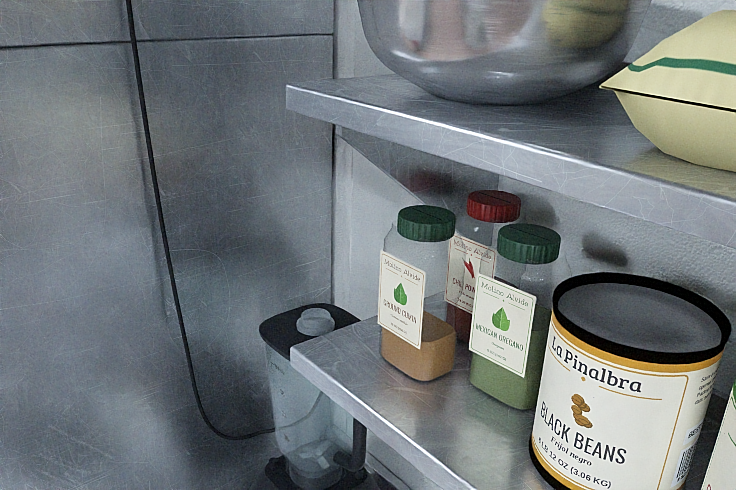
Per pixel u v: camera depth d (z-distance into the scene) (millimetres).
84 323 994
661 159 456
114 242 984
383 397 756
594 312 606
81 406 1035
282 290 1222
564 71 562
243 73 1029
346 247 1240
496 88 582
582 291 647
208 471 1250
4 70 816
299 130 1131
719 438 523
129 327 1045
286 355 943
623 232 777
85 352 1010
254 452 1311
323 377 802
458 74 572
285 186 1151
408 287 752
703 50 421
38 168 880
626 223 771
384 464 1310
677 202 403
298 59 1084
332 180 1231
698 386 548
